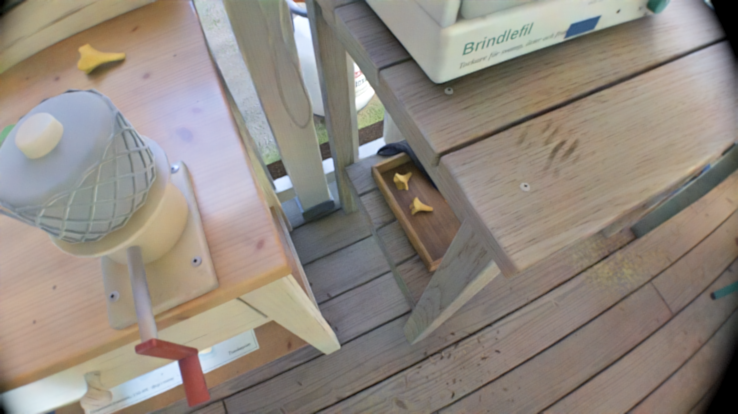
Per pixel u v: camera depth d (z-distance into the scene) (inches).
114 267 9.59
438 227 29.28
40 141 6.20
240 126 25.24
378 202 30.79
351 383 33.73
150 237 8.98
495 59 10.74
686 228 39.24
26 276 10.03
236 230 10.50
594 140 10.06
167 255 9.71
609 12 11.04
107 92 13.59
